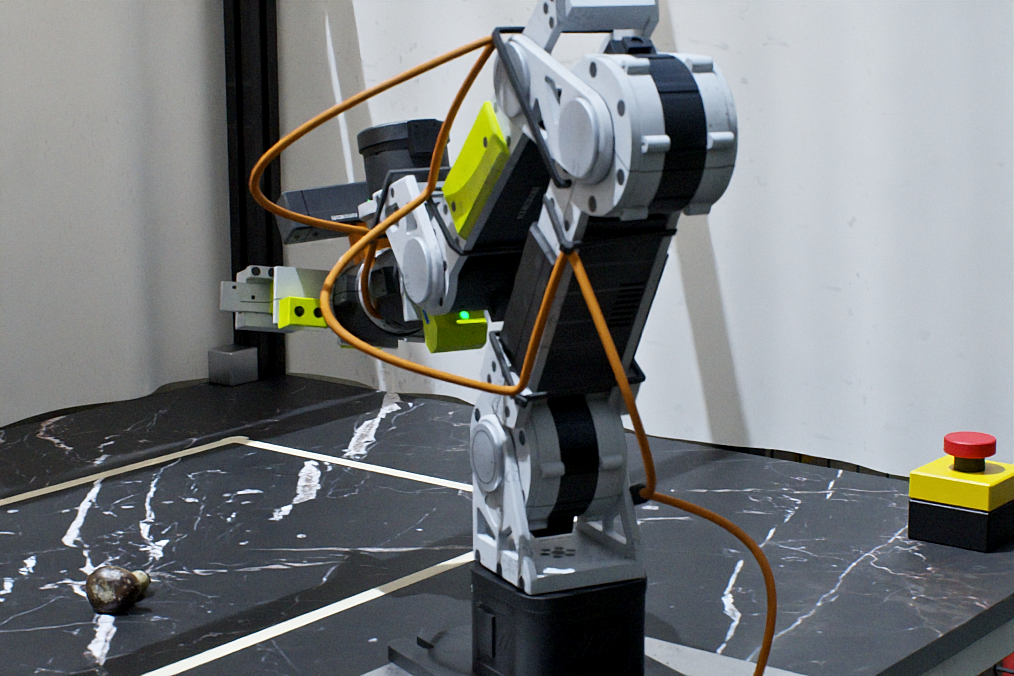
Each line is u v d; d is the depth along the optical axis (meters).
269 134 2.139
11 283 1.970
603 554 1.214
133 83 2.049
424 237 1.260
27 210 1.981
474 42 1.122
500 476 1.187
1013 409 1.718
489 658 1.218
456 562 1.533
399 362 1.147
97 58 2.006
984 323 1.716
